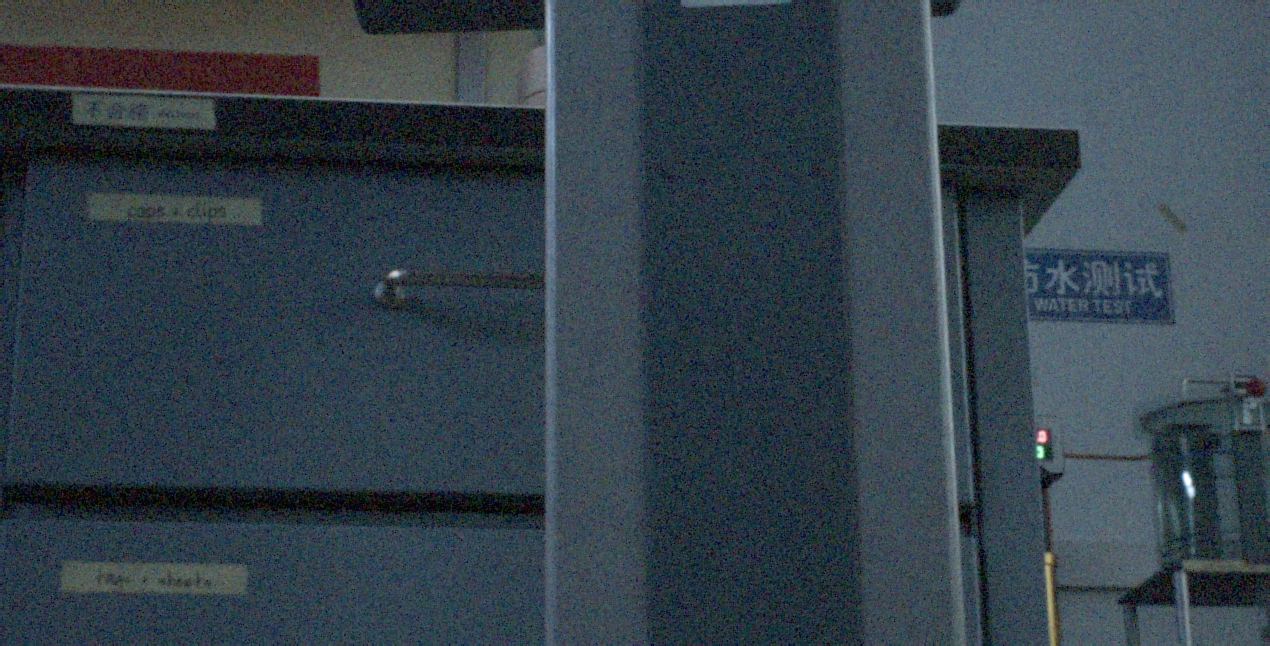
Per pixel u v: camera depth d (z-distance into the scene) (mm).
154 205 1535
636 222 990
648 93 1005
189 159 1549
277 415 1502
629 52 1014
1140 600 3898
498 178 1570
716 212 987
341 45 2352
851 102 1002
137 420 1490
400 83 2347
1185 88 4630
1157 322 4468
